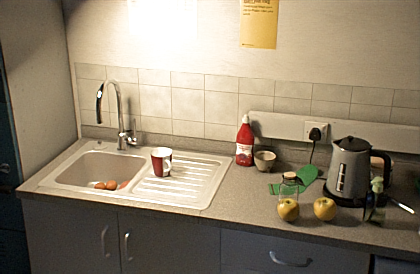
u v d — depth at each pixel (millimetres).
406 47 1915
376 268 1725
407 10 1868
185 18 2091
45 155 2199
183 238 1900
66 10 2220
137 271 2020
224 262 1892
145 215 1878
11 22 1900
